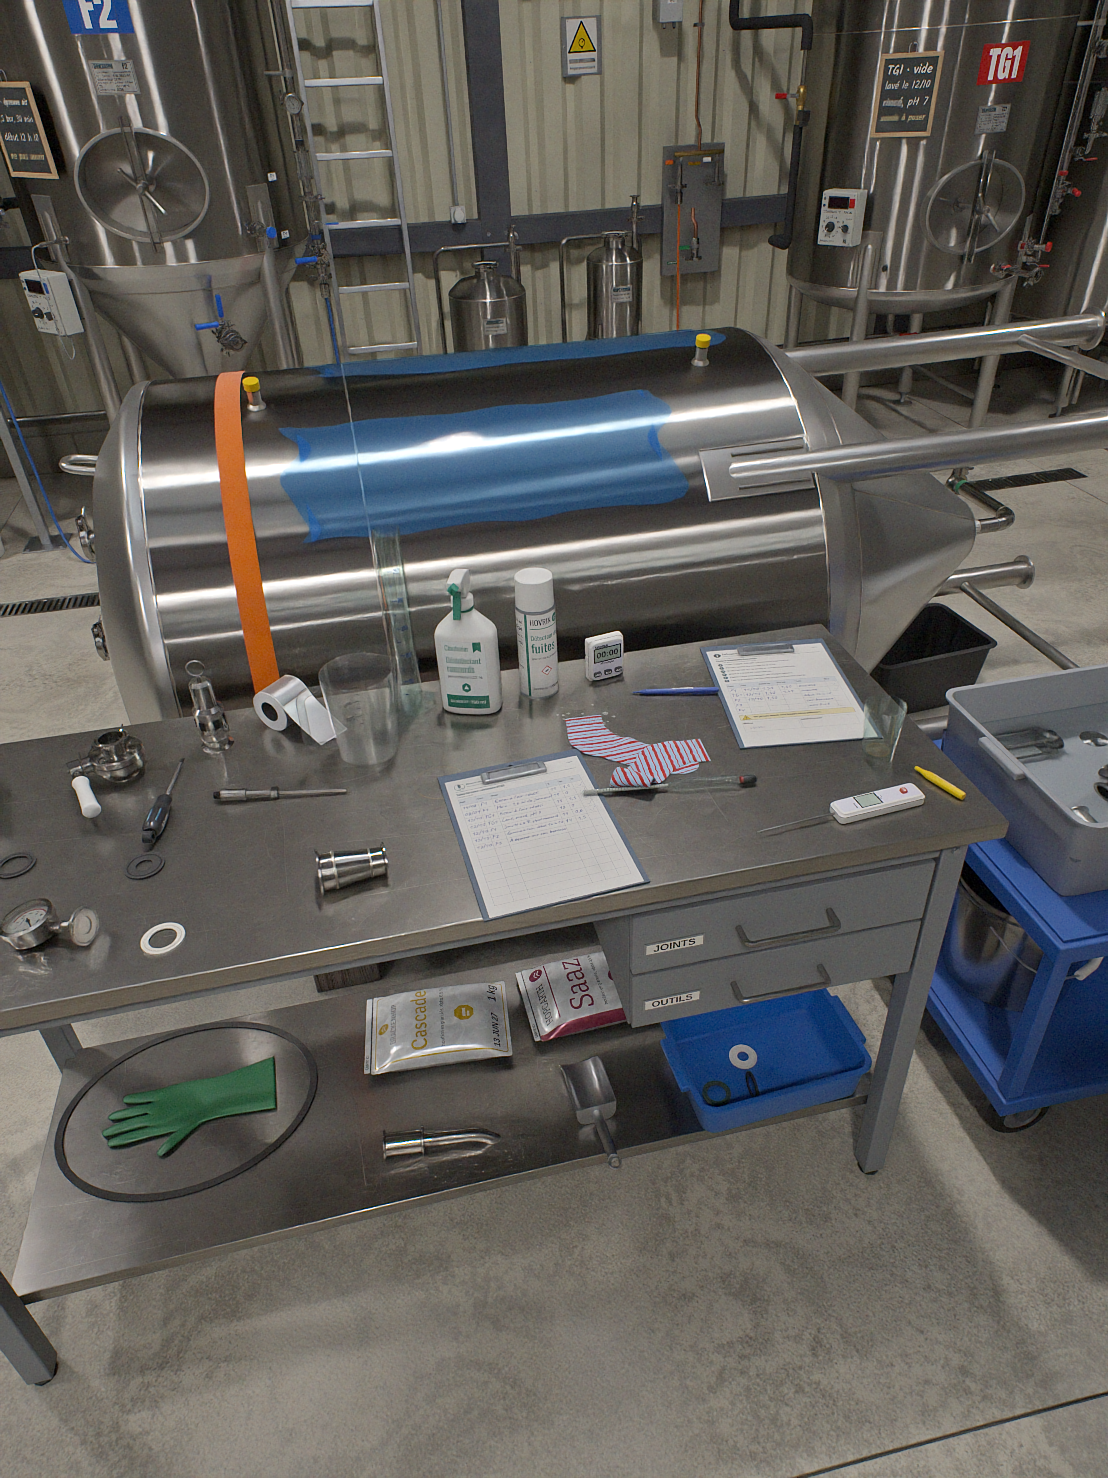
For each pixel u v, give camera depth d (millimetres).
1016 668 3361
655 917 1364
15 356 5114
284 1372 1662
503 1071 1883
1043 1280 1738
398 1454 1562
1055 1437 1553
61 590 4150
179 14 3440
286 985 2339
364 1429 1591
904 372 5634
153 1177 1739
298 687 1605
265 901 1290
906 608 2302
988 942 1859
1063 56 4181
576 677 1718
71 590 4147
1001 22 3952
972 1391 1604
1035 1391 1603
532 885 1289
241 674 1804
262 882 1320
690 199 5207
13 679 3561
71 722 3315
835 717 1580
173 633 1767
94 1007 1187
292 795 1473
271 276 4002
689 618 1942
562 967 2018
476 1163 1732
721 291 5665
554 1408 1602
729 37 5019
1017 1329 1676
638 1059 1893
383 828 1402
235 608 1781
